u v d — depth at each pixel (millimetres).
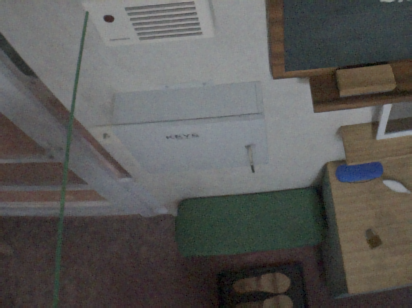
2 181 1564
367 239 1279
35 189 1647
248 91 937
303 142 1281
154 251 1941
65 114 1152
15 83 973
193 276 1876
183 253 1503
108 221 2021
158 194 1574
